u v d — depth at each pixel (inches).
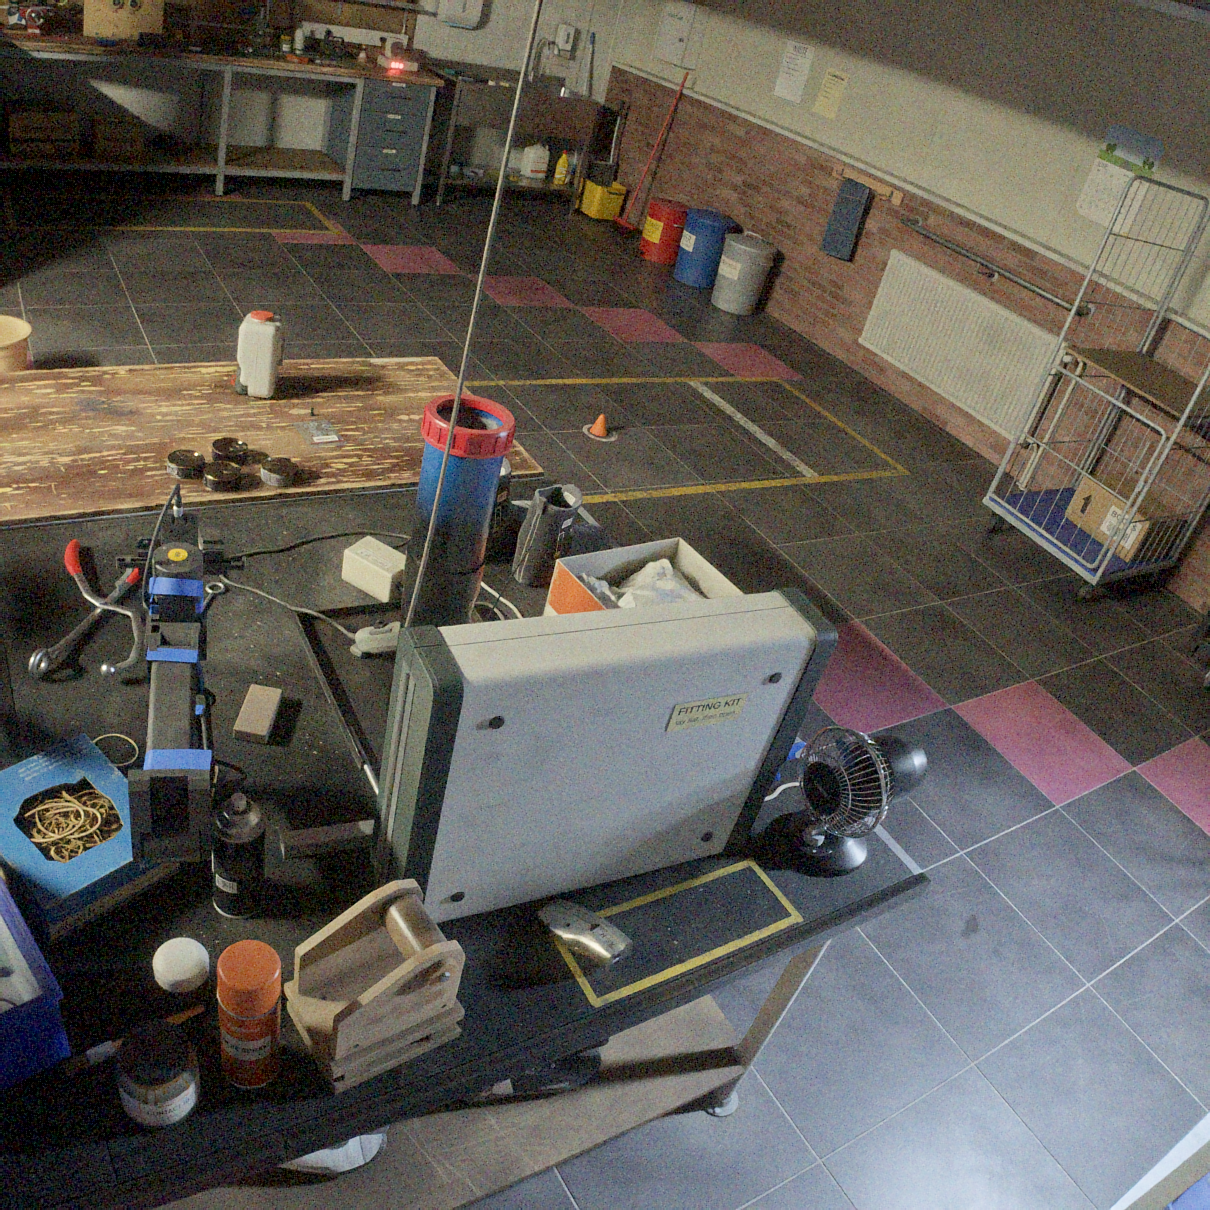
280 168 248.33
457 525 54.45
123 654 60.16
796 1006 87.10
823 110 243.44
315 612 65.08
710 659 46.21
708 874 56.93
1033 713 135.11
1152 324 172.60
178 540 49.20
